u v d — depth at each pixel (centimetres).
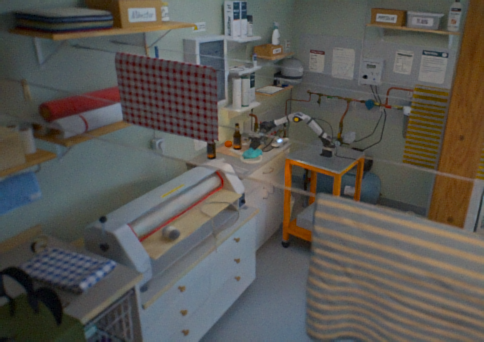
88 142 201.7
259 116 348.3
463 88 92.8
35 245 178.9
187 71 160.0
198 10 253.8
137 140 230.5
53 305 135.6
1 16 155.3
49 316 142.9
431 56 330.8
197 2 251.5
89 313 145.6
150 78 168.7
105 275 161.2
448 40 323.5
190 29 250.8
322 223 66.4
